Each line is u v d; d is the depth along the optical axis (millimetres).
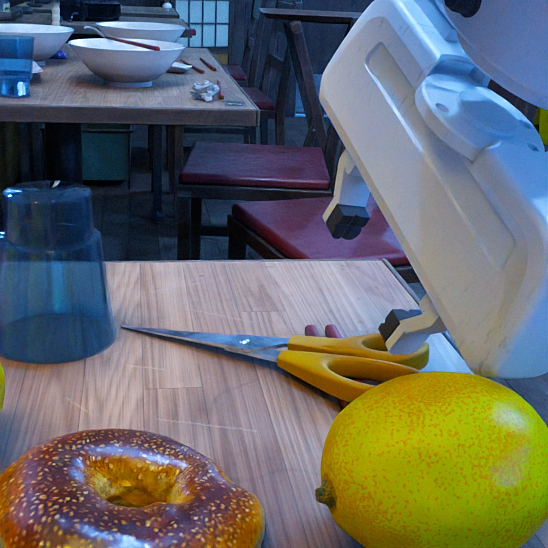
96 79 1582
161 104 1345
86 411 427
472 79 396
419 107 360
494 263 339
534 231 309
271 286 606
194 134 4727
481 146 347
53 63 1781
